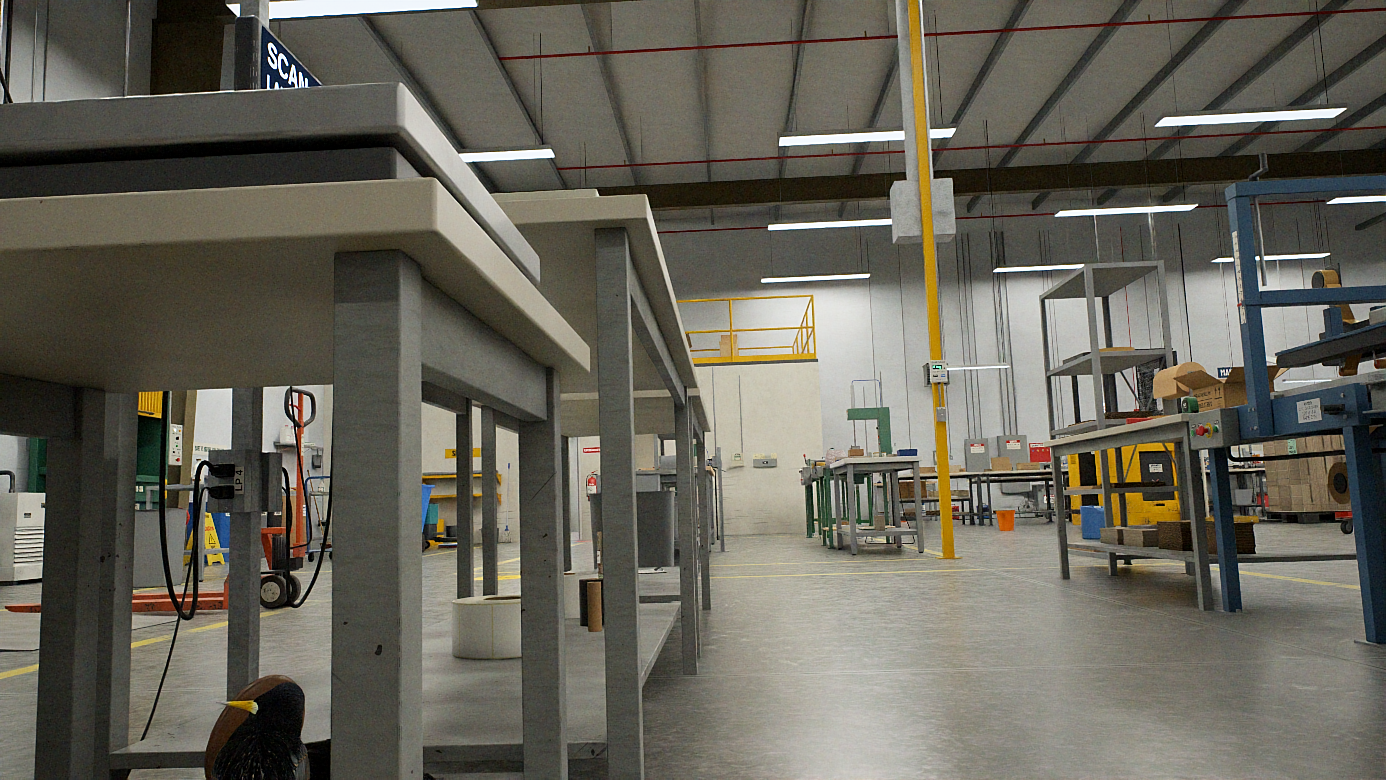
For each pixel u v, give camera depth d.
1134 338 22.975
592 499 5.055
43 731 1.060
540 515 1.059
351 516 0.564
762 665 2.979
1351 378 3.358
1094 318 5.920
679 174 20.710
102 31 11.249
